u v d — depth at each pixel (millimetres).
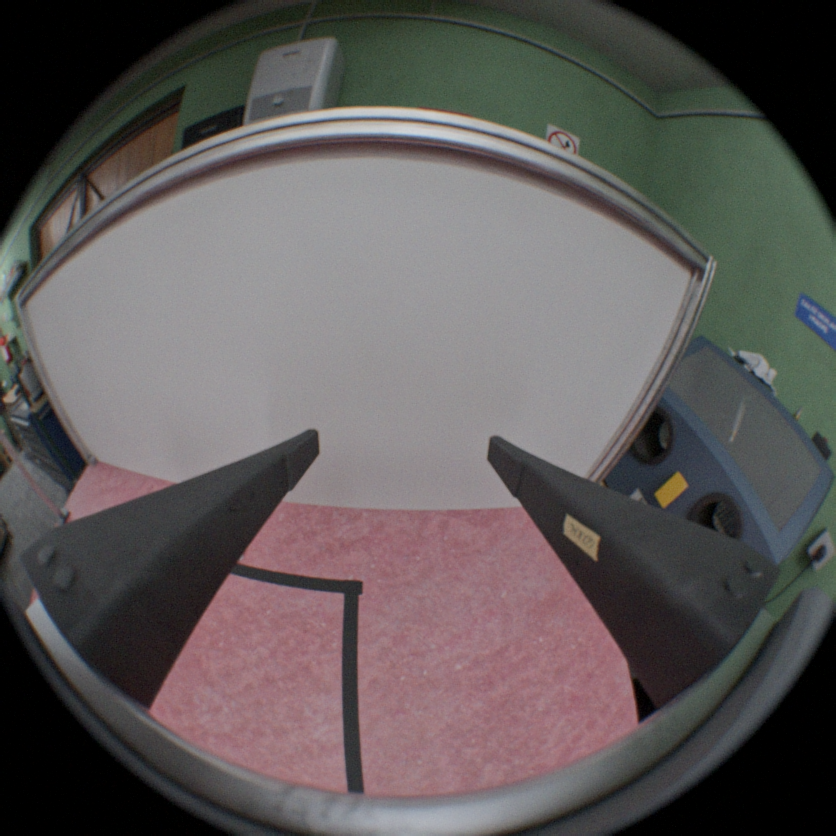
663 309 262
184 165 100
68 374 214
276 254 214
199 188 140
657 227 166
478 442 410
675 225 158
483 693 255
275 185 165
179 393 305
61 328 150
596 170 140
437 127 132
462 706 237
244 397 325
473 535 495
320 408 348
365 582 398
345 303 260
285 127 112
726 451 285
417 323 282
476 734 194
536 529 513
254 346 279
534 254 232
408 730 200
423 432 388
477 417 376
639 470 515
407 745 177
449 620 359
